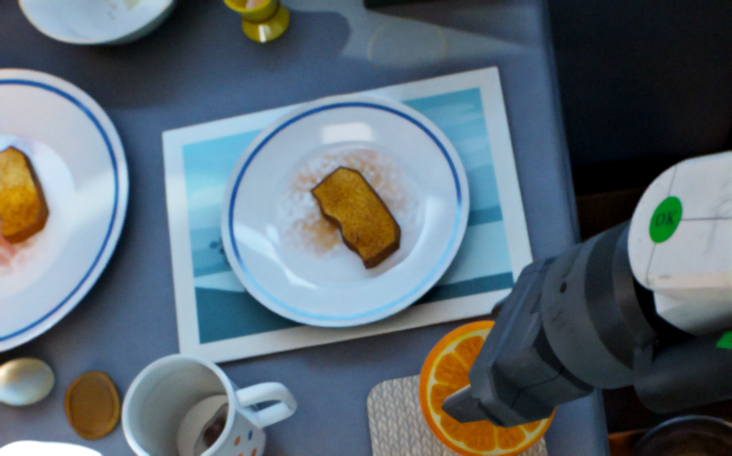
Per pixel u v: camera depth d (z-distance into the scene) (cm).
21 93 85.5
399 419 77.9
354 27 85.5
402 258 79.5
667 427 133.0
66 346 82.2
